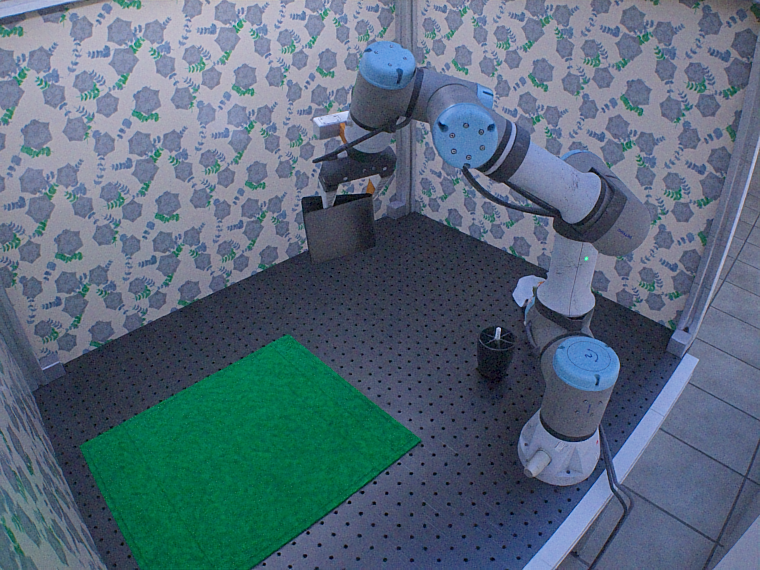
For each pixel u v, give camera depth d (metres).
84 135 0.806
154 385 0.897
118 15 0.755
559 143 1.039
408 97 0.566
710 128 0.784
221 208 1.074
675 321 0.984
